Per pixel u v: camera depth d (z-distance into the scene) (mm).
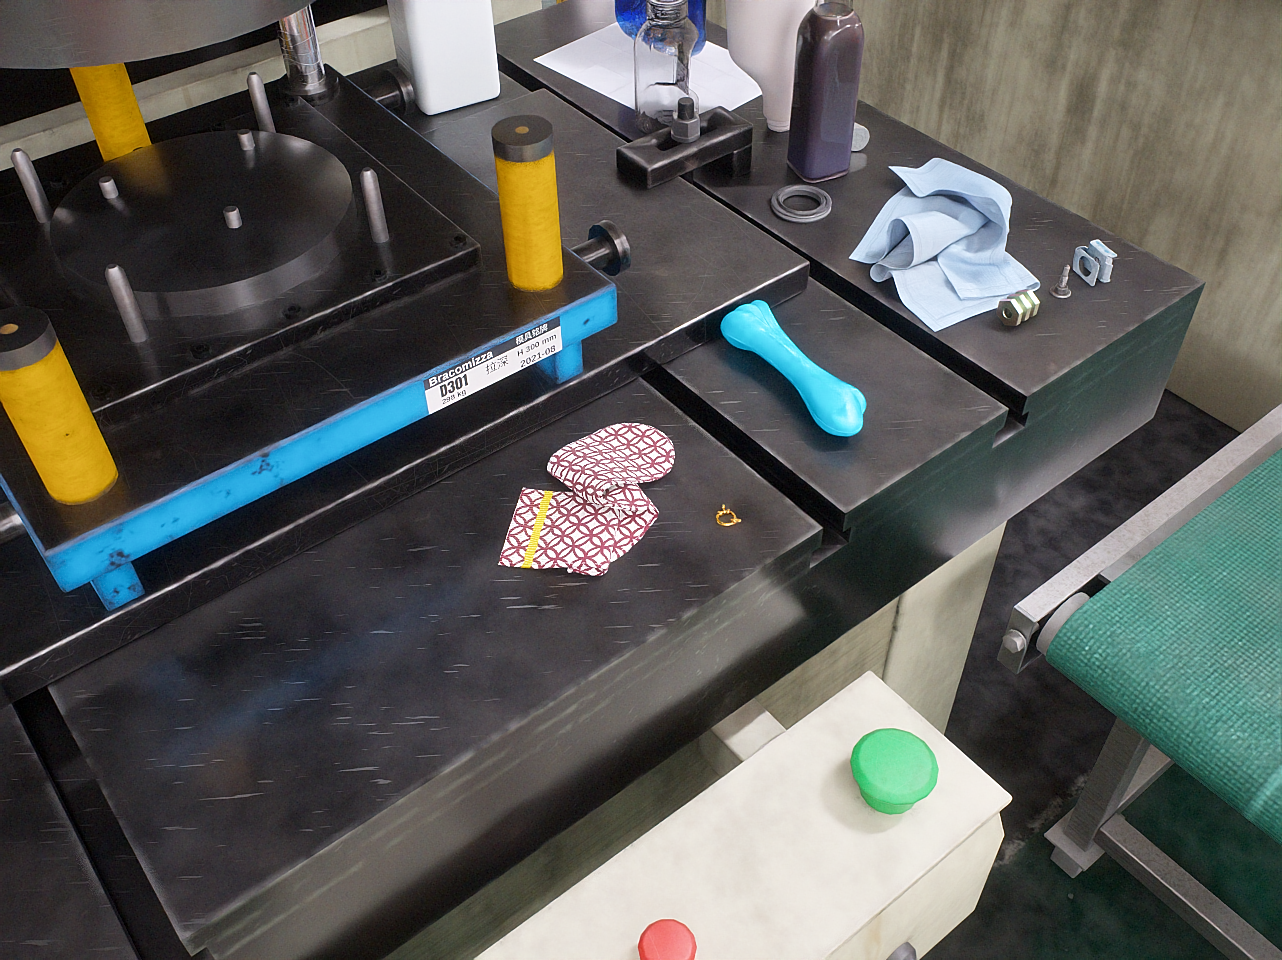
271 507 834
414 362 802
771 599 867
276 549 825
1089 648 1087
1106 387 1045
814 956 803
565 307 844
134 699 759
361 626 798
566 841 1003
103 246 815
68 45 632
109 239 816
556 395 919
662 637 797
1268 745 1002
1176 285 1049
